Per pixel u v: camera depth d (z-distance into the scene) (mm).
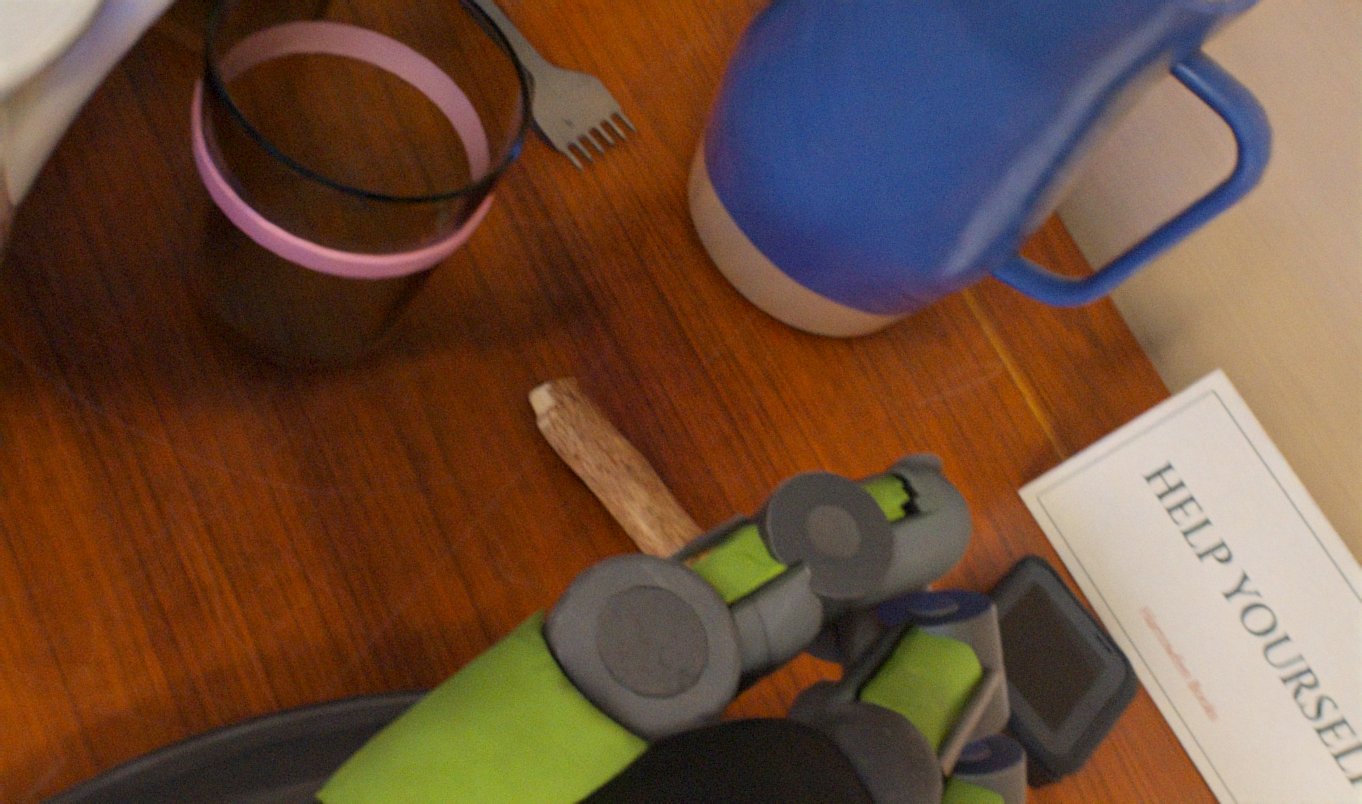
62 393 322
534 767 129
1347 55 445
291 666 316
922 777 144
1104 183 534
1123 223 532
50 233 340
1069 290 396
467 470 362
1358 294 463
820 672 382
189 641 309
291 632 320
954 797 178
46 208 343
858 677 159
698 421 405
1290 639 406
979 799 179
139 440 325
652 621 147
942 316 475
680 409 404
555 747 131
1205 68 339
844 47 354
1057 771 382
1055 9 315
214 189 295
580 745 133
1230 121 337
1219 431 409
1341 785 403
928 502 175
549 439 372
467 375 376
